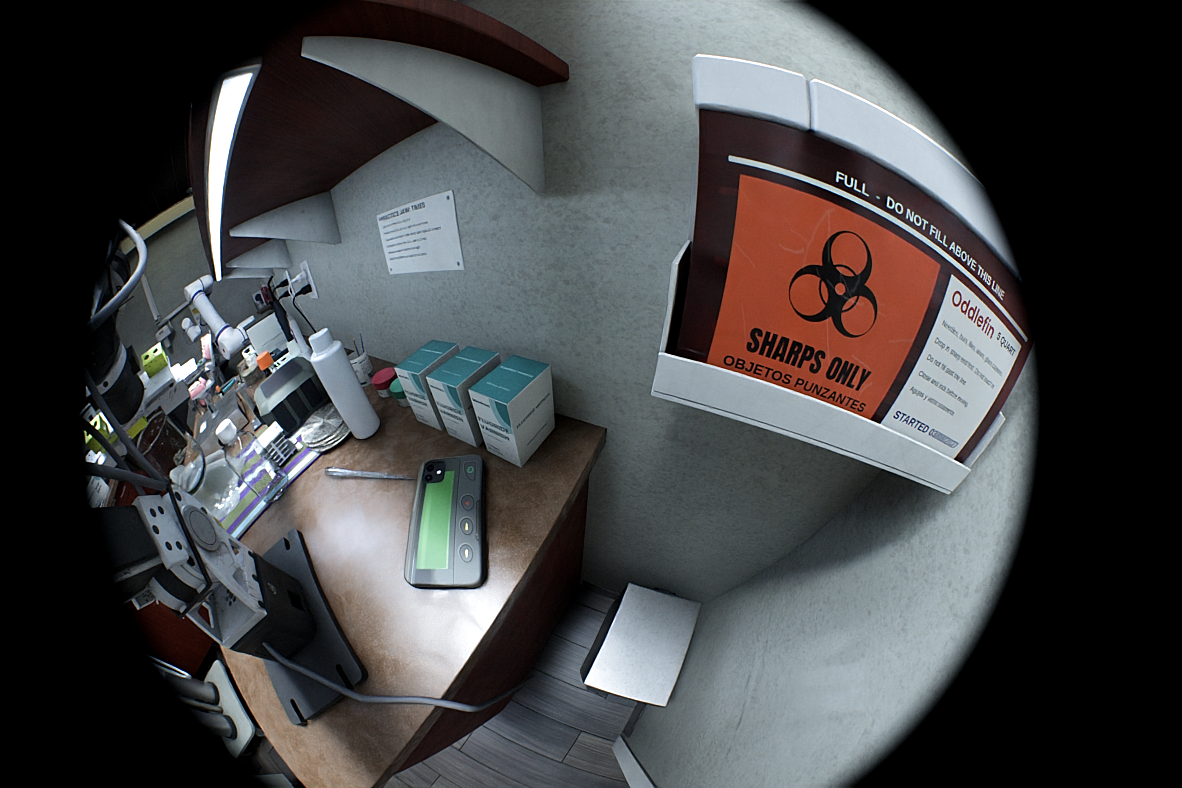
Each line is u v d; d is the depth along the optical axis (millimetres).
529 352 342
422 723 113
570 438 351
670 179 159
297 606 157
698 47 66
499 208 235
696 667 430
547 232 234
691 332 208
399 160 225
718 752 156
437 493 281
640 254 213
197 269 1104
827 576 219
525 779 358
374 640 164
